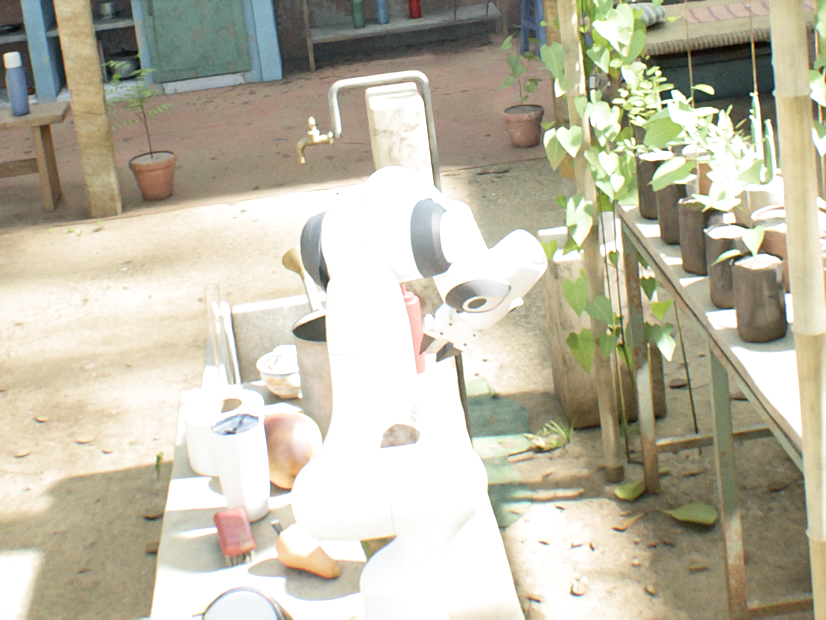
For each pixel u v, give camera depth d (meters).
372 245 2.085
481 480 2.040
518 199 6.553
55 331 5.687
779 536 3.701
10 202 7.488
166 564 2.627
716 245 3.072
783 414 2.621
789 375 2.764
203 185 7.359
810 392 2.177
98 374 5.228
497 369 4.867
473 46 9.759
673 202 3.464
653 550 3.713
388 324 2.019
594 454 4.228
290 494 2.817
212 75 9.495
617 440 4.039
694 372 4.660
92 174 6.991
